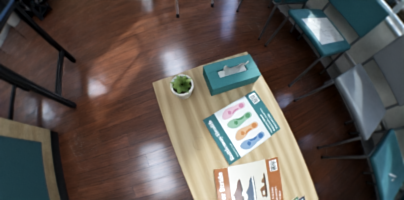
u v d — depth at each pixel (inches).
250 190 19.27
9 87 42.12
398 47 16.33
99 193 31.94
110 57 46.74
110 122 39.06
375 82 29.18
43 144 28.84
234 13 55.20
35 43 51.45
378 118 22.26
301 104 42.28
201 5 56.48
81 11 57.73
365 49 29.50
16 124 21.35
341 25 34.61
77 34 51.56
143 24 52.18
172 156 36.65
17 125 21.60
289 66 47.01
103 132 37.96
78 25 53.74
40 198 20.58
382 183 16.99
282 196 18.79
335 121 40.45
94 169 34.17
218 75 22.59
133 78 43.96
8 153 16.76
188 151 21.34
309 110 41.64
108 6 57.62
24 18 21.53
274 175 19.98
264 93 24.77
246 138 21.95
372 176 32.62
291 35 52.53
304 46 50.90
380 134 28.36
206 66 23.08
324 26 31.09
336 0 27.73
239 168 20.42
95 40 49.79
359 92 24.40
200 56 47.04
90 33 51.35
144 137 38.06
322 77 46.21
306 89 44.18
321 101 42.84
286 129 22.67
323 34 29.80
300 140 38.39
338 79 25.44
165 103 23.77
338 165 35.31
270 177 19.89
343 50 29.22
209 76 22.49
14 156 18.15
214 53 47.59
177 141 21.80
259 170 20.29
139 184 33.75
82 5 59.79
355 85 24.99
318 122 40.30
